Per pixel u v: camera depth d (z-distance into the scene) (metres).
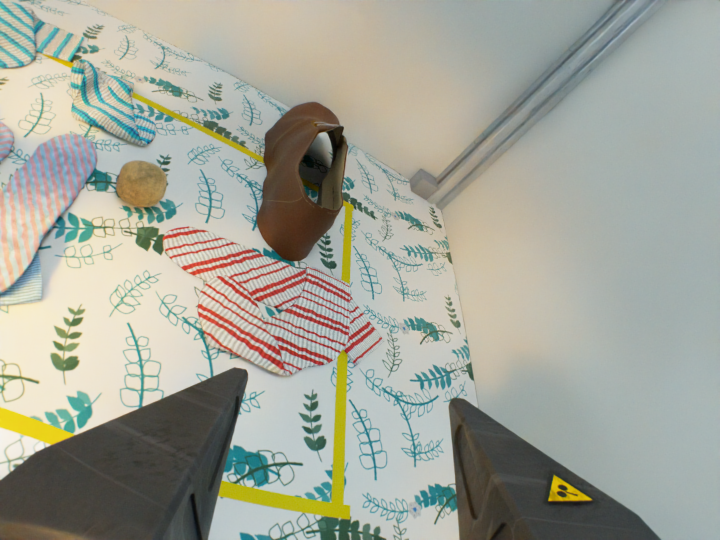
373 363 0.441
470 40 0.567
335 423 0.366
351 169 0.660
